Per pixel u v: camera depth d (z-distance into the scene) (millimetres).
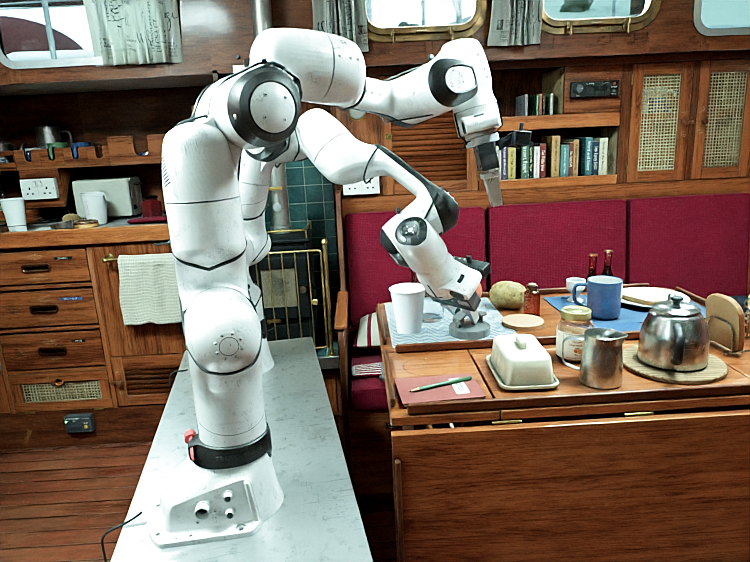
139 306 2179
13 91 2417
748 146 2321
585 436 959
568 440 960
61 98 2595
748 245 2346
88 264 2209
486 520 994
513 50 2088
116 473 2173
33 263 2195
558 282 2332
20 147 2553
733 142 2322
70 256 2193
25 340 2271
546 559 1018
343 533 895
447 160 2299
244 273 921
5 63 2039
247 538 894
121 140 2400
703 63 2235
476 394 1010
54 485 2114
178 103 2617
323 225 2432
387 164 1245
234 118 778
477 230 2304
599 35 2085
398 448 953
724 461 980
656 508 999
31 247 2182
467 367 1152
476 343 1244
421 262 1138
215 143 805
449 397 1003
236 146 850
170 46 2042
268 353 1563
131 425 2378
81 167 2673
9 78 2056
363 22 2017
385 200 2329
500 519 994
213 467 897
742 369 1078
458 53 1060
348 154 1239
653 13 2066
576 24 2055
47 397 2343
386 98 1096
